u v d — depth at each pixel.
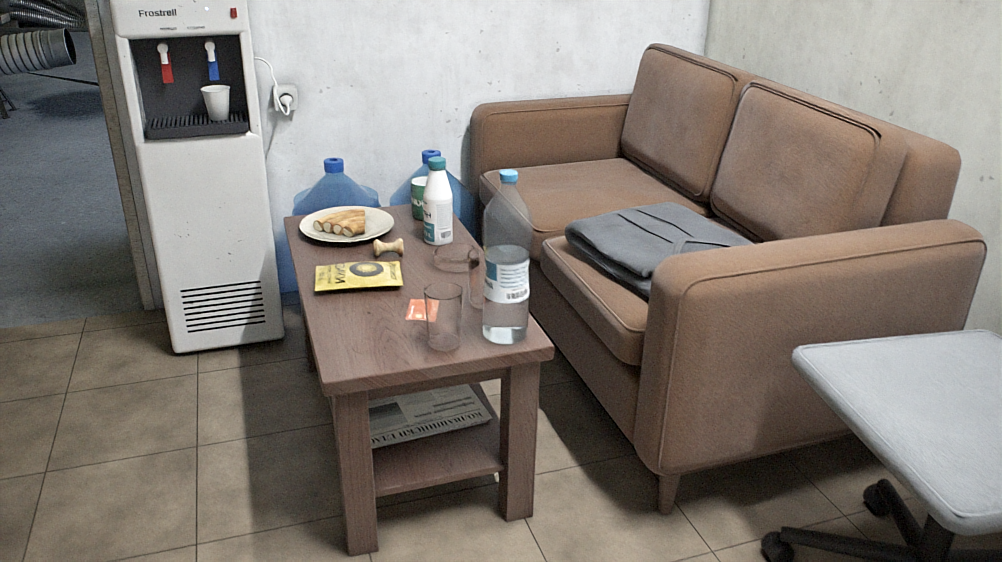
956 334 1.494
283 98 2.266
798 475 1.820
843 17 2.075
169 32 1.866
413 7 2.346
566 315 1.953
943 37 1.787
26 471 1.783
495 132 2.420
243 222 2.115
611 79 2.647
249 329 2.250
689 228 1.827
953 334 1.494
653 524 1.673
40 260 2.786
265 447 1.881
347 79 2.374
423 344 1.487
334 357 1.440
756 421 1.585
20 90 5.080
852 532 1.657
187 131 1.961
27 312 2.447
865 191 1.611
